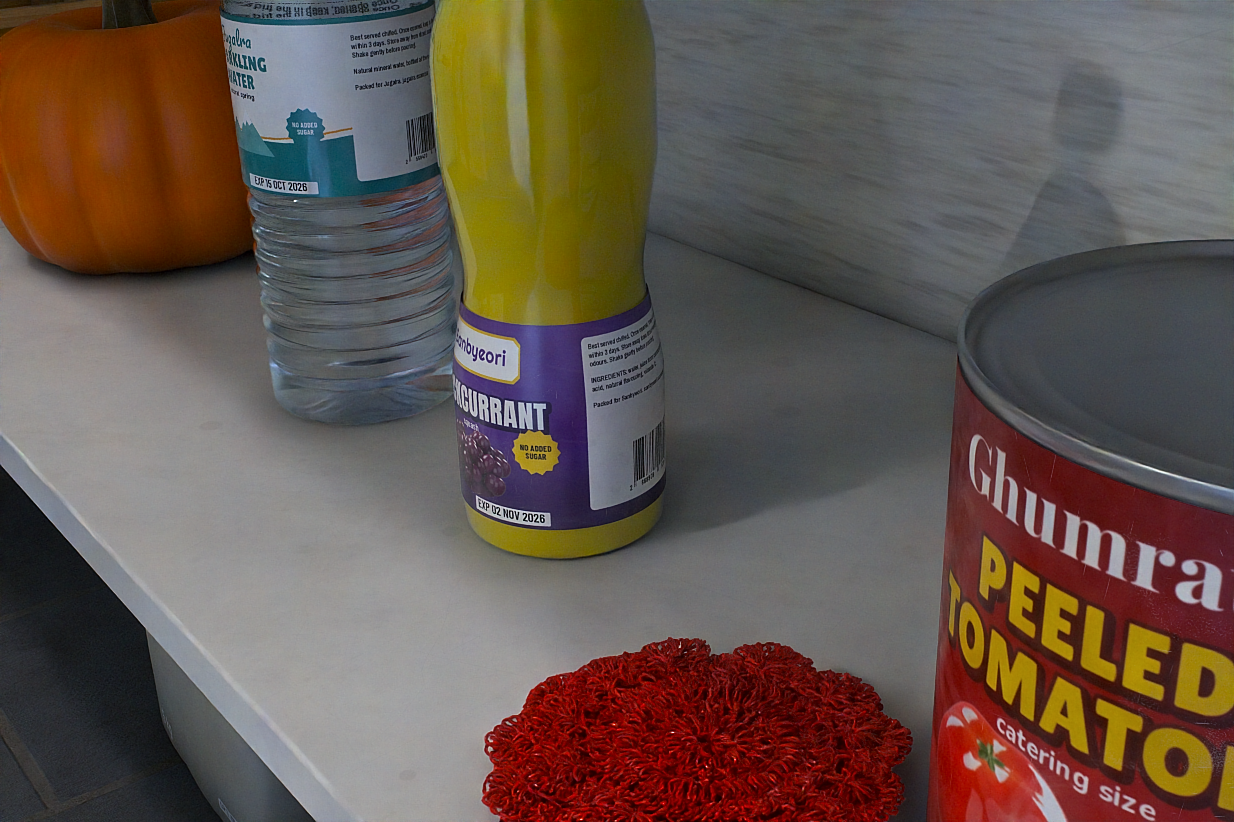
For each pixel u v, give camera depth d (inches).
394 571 21.81
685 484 24.02
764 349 29.10
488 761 17.71
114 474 25.02
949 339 29.43
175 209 32.79
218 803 42.91
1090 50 25.12
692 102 33.84
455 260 34.64
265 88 24.10
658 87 34.68
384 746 18.04
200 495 24.22
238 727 19.63
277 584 21.58
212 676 19.98
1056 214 26.57
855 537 22.29
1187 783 11.62
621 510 21.74
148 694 49.54
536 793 16.20
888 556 21.75
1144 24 24.18
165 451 25.77
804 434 25.57
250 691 19.18
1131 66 24.57
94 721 48.27
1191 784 11.60
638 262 21.11
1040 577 12.09
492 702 18.79
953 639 13.76
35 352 30.19
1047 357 13.20
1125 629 11.52
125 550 22.64
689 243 35.31
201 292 33.17
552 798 16.09
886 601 20.64
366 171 24.54
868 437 25.38
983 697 13.20
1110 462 11.16
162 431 26.52
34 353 30.14
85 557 23.98
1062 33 25.47
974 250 28.31
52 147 32.03
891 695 18.65
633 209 20.39
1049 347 13.41
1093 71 25.18
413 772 17.57
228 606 21.08
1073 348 13.37
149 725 47.98
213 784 42.82
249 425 26.64
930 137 28.44
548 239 19.98
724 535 22.47
